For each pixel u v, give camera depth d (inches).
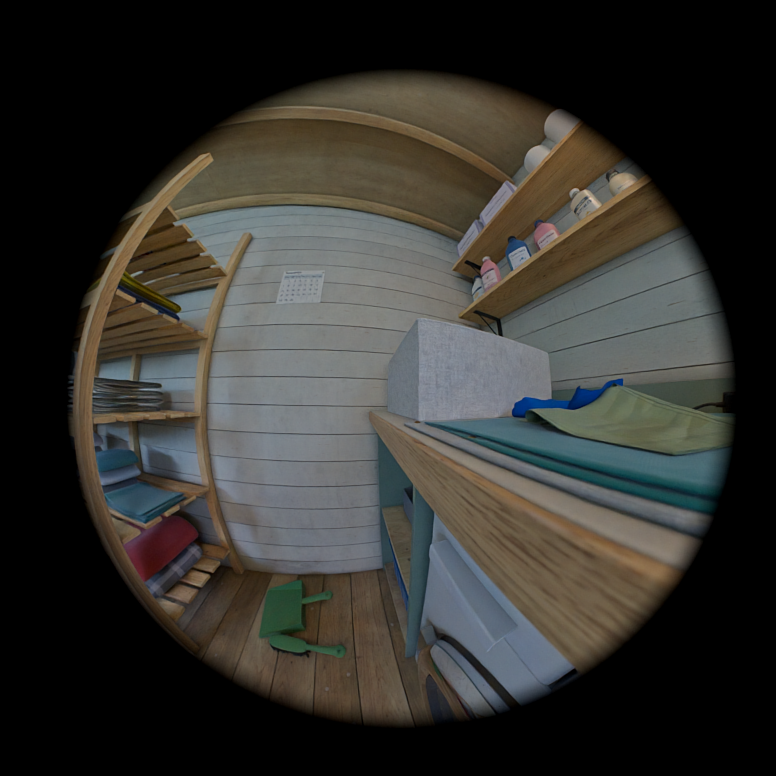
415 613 7.90
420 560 8.18
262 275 19.50
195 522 13.66
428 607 6.98
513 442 2.85
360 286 24.84
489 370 12.32
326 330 23.17
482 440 3.57
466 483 2.29
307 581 18.13
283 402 21.07
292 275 21.20
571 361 14.84
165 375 13.51
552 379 17.70
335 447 23.15
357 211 24.65
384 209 24.55
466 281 31.99
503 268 23.32
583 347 13.10
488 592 3.15
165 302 8.90
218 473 16.79
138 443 10.11
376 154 12.77
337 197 21.24
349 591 17.87
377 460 24.94
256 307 19.52
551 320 16.83
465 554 4.84
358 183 18.80
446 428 5.64
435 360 11.08
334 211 23.07
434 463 3.42
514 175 12.74
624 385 8.67
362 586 19.31
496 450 2.78
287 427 21.12
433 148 11.30
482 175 14.89
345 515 22.92
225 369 18.02
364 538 23.55
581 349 13.38
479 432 4.20
